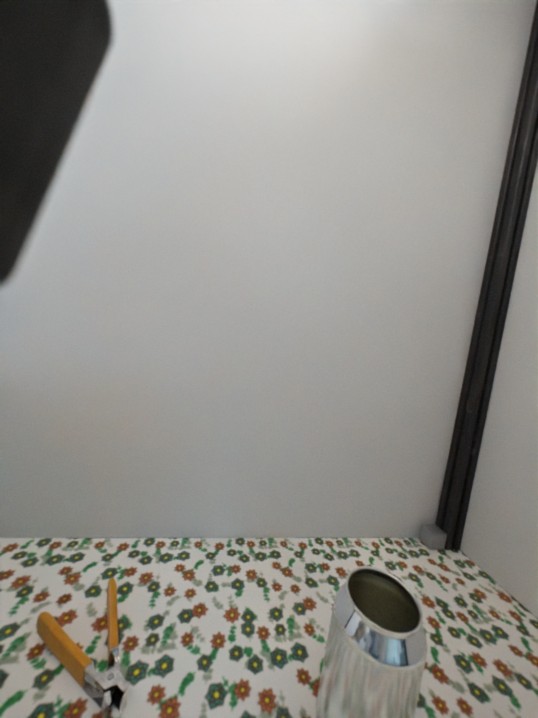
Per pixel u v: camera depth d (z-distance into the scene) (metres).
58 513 0.348
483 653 0.289
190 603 0.292
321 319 0.401
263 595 0.316
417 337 0.438
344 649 0.188
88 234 0.329
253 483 0.400
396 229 0.415
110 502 0.360
